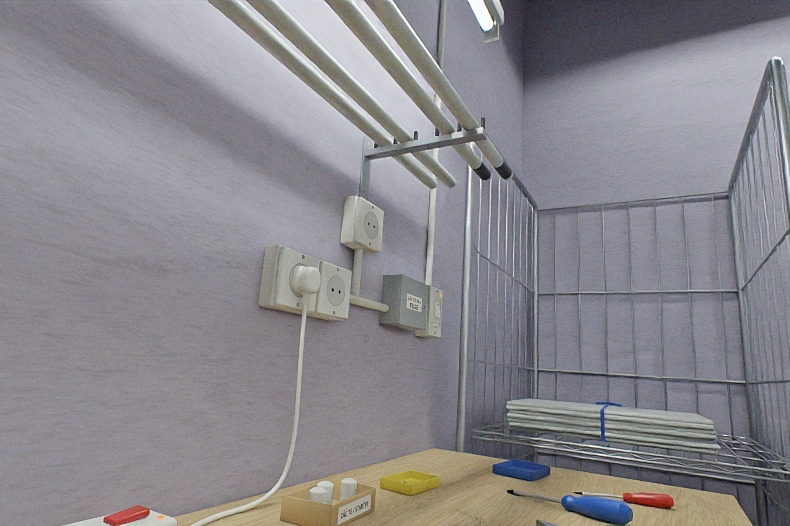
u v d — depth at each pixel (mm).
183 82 581
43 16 449
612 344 1742
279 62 735
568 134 2002
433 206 1185
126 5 522
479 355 1476
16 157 425
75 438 456
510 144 1921
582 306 1822
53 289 446
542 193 2000
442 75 702
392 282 966
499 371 1649
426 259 1170
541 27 2179
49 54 452
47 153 447
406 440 1037
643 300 1724
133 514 408
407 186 1098
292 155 752
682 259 1693
